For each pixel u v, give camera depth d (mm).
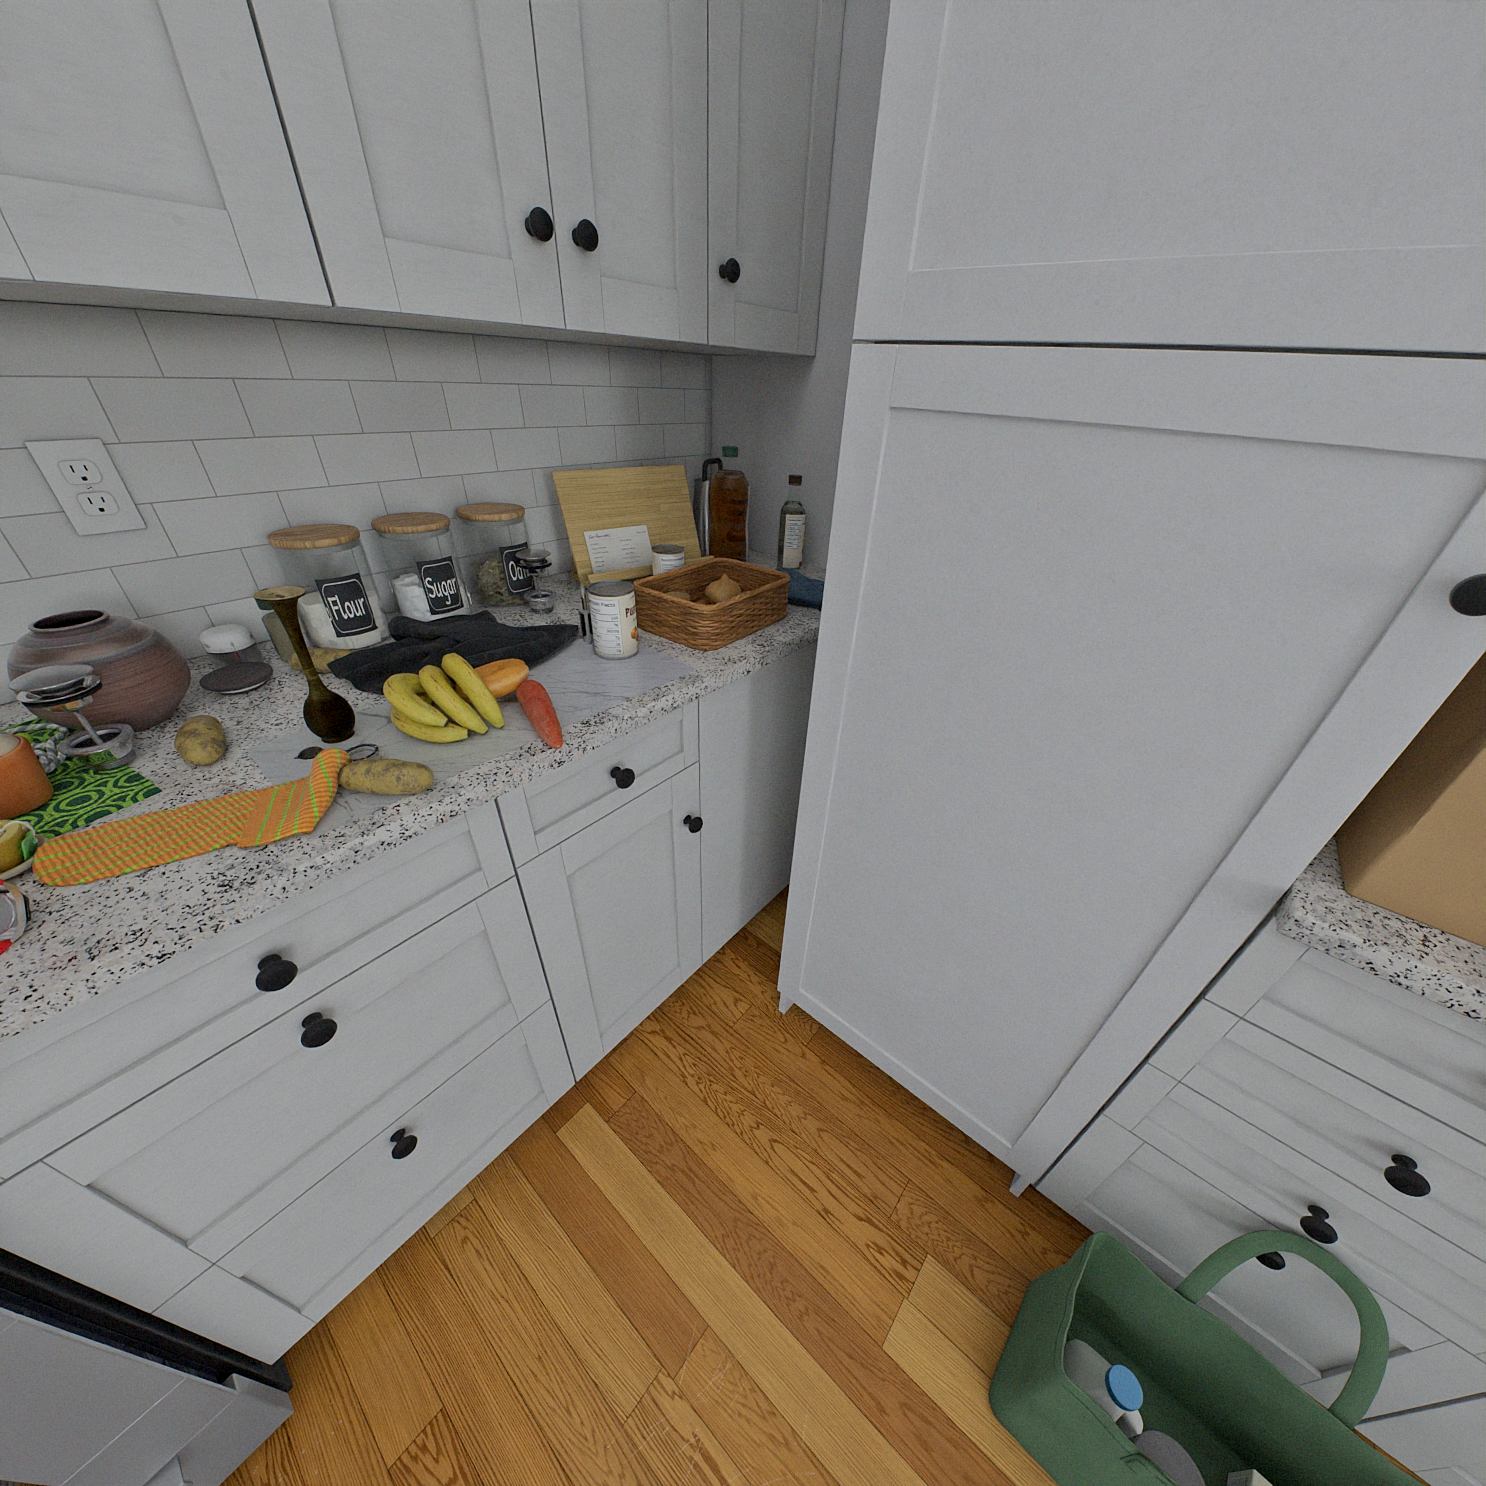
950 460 611
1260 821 555
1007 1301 959
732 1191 1077
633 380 1268
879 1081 1263
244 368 793
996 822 761
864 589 745
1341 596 458
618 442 1301
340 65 544
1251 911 594
